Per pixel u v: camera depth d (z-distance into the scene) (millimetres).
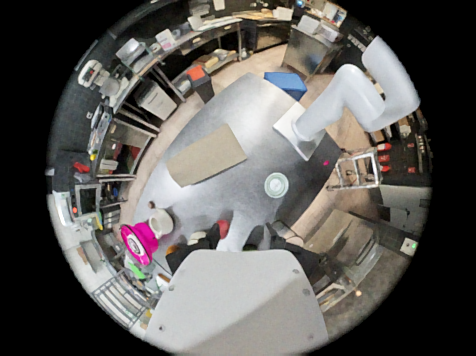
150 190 404
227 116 390
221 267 52
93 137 456
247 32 785
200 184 390
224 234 317
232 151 371
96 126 365
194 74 831
